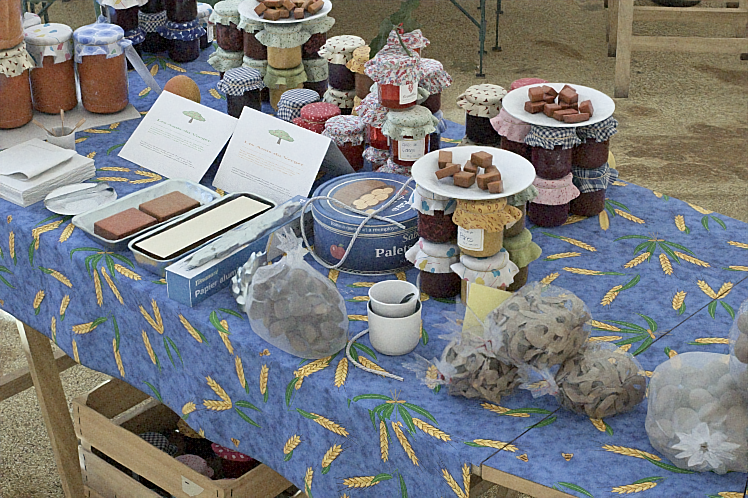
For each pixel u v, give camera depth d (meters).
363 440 1.949
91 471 2.657
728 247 2.298
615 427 1.865
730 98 4.849
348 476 1.991
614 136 4.575
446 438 1.845
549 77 5.027
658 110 4.761
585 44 5.317
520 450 1.822
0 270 2.490
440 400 1.921
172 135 2.581
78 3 5.762
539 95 2.328
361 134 2.518
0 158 2.536
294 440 2.055
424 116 2.328
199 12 3.056
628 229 2.354
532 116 2.323
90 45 2.709
